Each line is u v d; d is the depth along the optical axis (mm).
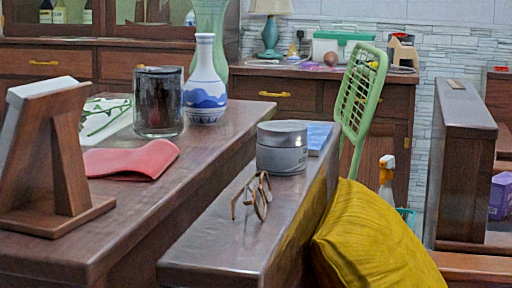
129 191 889
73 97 776
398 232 1137
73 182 758
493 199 1989
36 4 3420
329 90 2751
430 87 3103
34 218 745
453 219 1498
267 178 940
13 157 723
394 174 2761
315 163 1119
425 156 3179
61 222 736
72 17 3449
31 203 794
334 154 1360
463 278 1354
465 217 1490
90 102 1470
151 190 896
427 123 3143
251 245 770
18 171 747
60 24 3093
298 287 993
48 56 3055
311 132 1289
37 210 771
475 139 1448
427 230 1964
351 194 1218
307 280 1091
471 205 1481
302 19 3179
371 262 1015
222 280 704
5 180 731
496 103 2830
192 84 1270
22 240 712
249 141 1369
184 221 991
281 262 826
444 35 3035
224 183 1200
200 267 711
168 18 3243
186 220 1000
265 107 1486
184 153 1087
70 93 765
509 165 2157
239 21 3242
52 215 756
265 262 725
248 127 1295
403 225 1199
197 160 1047
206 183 1089
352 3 3108
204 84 1264
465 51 3028
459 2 2988
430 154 2193
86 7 3281
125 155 1038
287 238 831
